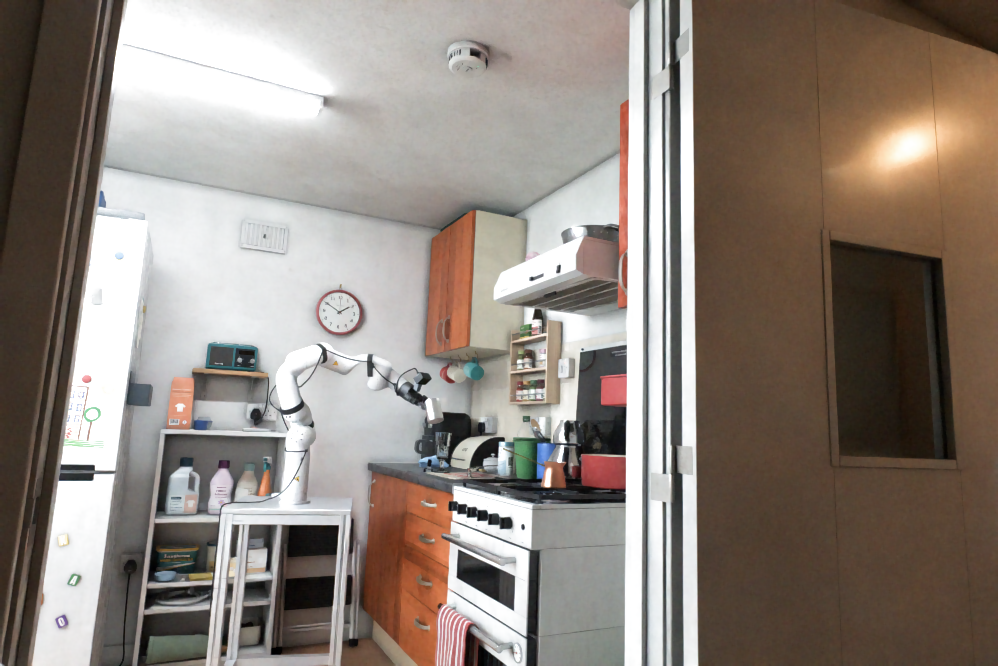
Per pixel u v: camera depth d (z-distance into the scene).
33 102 0.759
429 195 3.261
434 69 2.111
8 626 0.701
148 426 3.001
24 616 0.741
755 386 1.130
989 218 1.396
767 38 1.254
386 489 3.185
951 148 1.386
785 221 1.205
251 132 2.626
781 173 1.218
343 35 1.945
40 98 0.763
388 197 3.312
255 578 2.881
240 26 1.921
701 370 1.098
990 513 1.275
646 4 1.324
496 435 3.416
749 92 1.219
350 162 2.888
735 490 1.087
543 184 3.056
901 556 1.186
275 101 2.259
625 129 2.107
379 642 3.219
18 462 0.711
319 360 2.588
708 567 1.050
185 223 3.182
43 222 0.749
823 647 1.102
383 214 3.582
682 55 1.218
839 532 1.147
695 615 1.036
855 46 1.332
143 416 2.997
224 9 1.844
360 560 3.369
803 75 1.272
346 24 1.891
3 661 0.696
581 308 2.601
